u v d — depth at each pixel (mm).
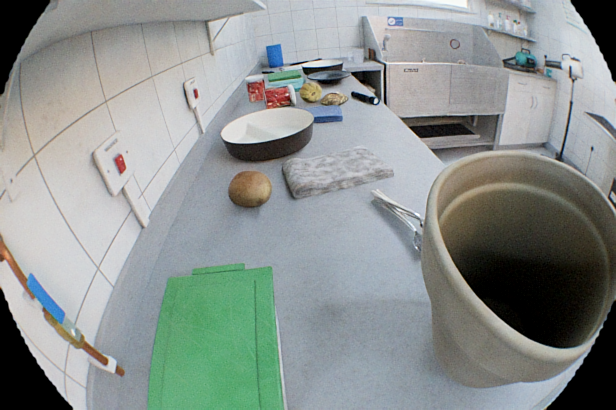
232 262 446
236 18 1460
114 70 379
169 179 602
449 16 2081
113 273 348
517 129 2205
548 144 2303
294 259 440
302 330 332
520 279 275
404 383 250
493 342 106
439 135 2378
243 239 492
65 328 156
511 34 2112
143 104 495
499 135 2259
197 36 815
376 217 502
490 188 260
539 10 1612
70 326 165
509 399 178
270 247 468
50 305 140
